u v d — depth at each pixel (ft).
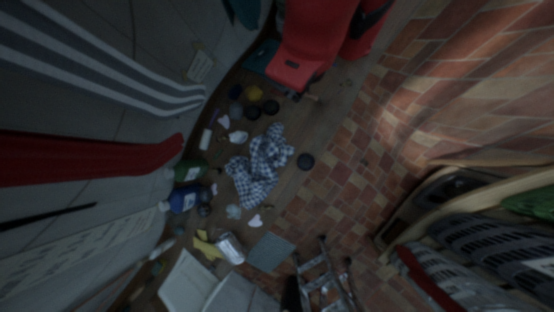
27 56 0.457
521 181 2.750
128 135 1.173
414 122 3.821
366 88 4.123
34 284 1.617
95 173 0.639
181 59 1.165
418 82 3.756
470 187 3.364
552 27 3.487
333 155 4.639
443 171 3.515
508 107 3.558
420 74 3.744
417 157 3.868
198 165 1.947
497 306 2.330
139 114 1.144
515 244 2.475
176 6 1.041
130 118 1.118
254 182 1.843
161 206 1.408
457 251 2.709
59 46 0.463
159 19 1.003
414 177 3.926
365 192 4.436
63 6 0.853
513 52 3.536
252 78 1.991
